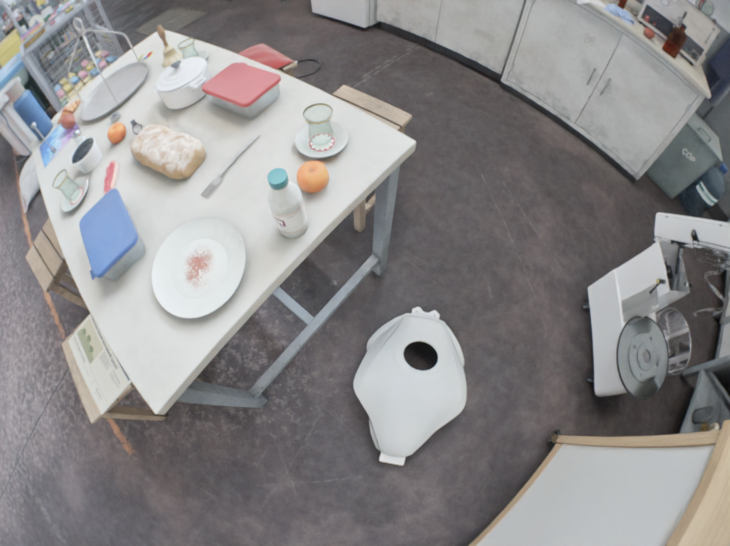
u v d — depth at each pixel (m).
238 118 0.752
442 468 1.115
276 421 1.181
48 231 0.968
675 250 0.903
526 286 1.380
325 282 1.385
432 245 1.447
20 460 0.950
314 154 0.685
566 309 1.340
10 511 0.782
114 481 1.021
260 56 1.232
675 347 1.184
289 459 1.127
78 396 1.155
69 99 1.509
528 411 1.186
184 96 0.737
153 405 0.507
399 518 1.041
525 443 1.137
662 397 1.157
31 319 1.282
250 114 0.756
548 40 1.356
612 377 1.044
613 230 1.495
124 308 0.573
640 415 1.137
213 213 0.650
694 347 1.238
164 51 0.838
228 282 0.584
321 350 1.285
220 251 0.613
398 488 1.089
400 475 1.108
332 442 1.156
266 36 2.109
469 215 1.504
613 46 1.093
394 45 2.023
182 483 1.059
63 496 0.930
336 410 1.201
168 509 1.005
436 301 1.357
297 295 1.364
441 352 1.150
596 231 1.489
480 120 1.740
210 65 0.857
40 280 0.888
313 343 1.294
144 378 0.524
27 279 1.374
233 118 0.753
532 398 1.205
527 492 0.931
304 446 1.148
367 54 1.971
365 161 0.694
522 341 1.293
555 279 1.392
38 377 1.163
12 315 1.281
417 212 1.506
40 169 0.741
